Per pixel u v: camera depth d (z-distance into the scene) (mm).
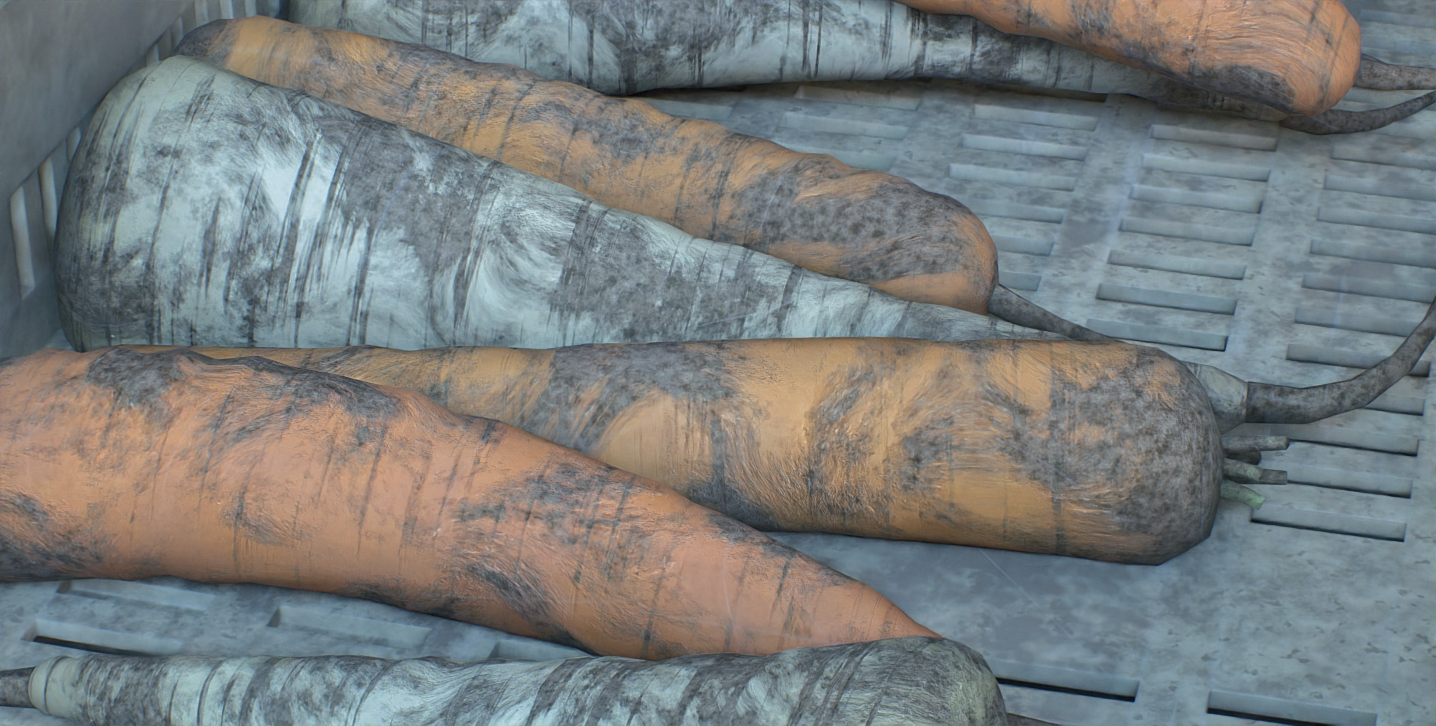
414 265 512
